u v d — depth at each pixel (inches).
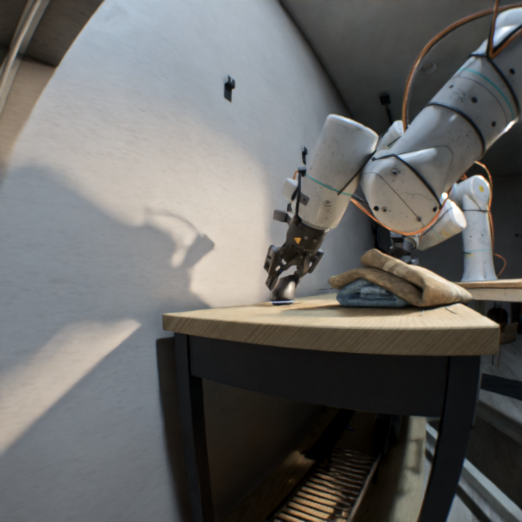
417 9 38.81
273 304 22.51
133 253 16.17
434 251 145.70
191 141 20.84
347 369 10.73
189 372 16.06
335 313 14.84
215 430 21.01
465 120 9.42
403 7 39.32
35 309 10.88
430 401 8.61
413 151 11.39
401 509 16.93
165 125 18.51
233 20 26.98
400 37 48.52
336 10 43.82
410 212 11.91
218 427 21.36
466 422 7.54
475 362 7.68
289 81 40.23
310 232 19.31
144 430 15.36
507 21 8.29
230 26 26.34
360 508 18.32
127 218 15.87
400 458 24.91
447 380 8.37
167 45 18.29
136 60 15.87
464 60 50.03
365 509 18.05
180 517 16.25
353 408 10.40
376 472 21.75
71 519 9.71
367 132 14.91
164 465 16.14
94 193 13.95
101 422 13.00
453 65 53.22
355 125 14.78
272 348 12.88
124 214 15.69
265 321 12.72
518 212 114.39
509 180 117.01
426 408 8.67
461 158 10.35
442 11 37.19
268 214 30.70
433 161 10.55
